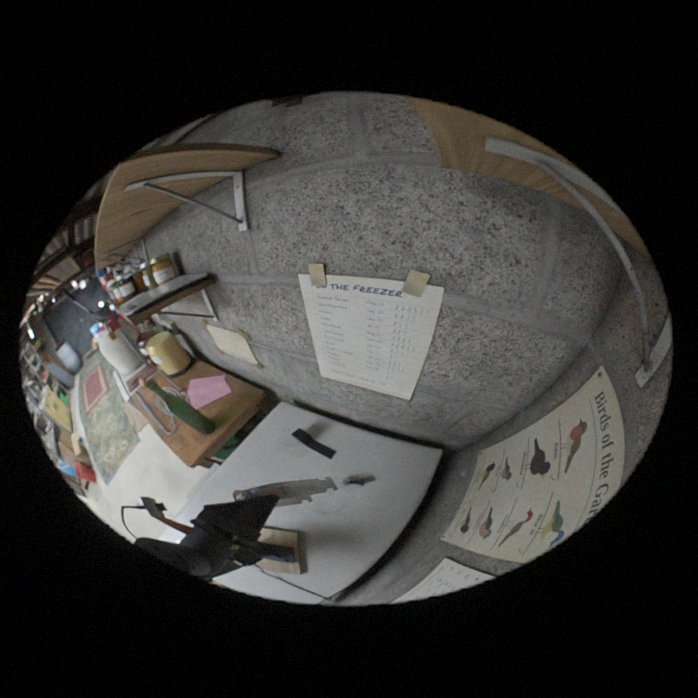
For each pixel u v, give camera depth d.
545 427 0.197
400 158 0.112
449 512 0.280
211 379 0.744
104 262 0.395
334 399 0.574
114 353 0.642
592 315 0.131
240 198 0.210
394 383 0.402
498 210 0.123
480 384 0.311
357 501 0.374
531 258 0.144
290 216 0.227
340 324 0.346
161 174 0.062
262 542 0.220
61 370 1.130
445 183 0.124
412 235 0.195
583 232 0.070
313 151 0.125
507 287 0.187
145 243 0.420
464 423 0.413
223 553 0.056
